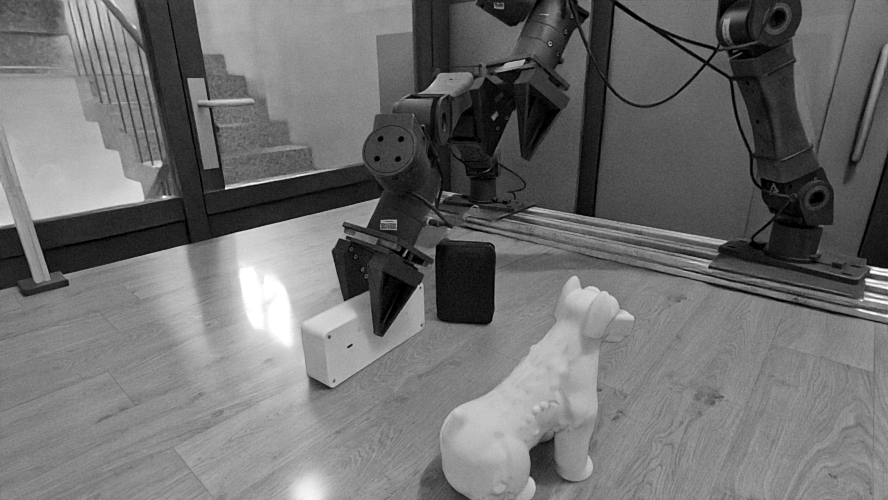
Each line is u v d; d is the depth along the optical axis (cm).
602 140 157.0
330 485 39.3
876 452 41.8
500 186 184.3
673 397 49.5
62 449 43.7
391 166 47.9
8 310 71.5
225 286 78.8
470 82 73.4
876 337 60.3
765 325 63.6
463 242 62.0
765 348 58.2
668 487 38.6
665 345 59.2
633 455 41.9
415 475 40.1
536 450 42.6
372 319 54.6
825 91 228.0
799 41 229.2
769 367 54.4
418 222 55.6
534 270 83.5
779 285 70.5
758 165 72.3
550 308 69.4
